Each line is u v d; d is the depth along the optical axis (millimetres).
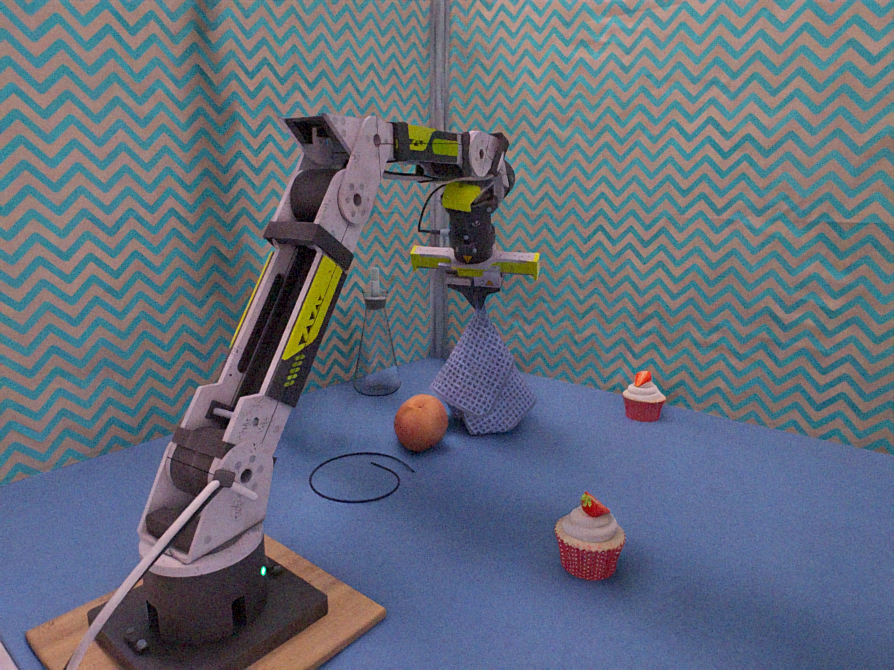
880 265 832
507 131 1174
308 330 518
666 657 481
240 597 478
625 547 631
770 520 686
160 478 481
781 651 489
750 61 889
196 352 929
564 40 1067
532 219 1173
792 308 910
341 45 1053
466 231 791
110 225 806
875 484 775
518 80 1139
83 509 699
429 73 1234
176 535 407
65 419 800
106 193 796
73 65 745
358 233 563
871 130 812
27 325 749
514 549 625
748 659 480
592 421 982
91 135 772
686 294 1008
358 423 966
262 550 494
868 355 859
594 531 567
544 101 1112
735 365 978
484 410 912
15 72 702
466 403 913
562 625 515
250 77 929
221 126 905
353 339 1182
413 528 663
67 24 734
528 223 1180
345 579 575
